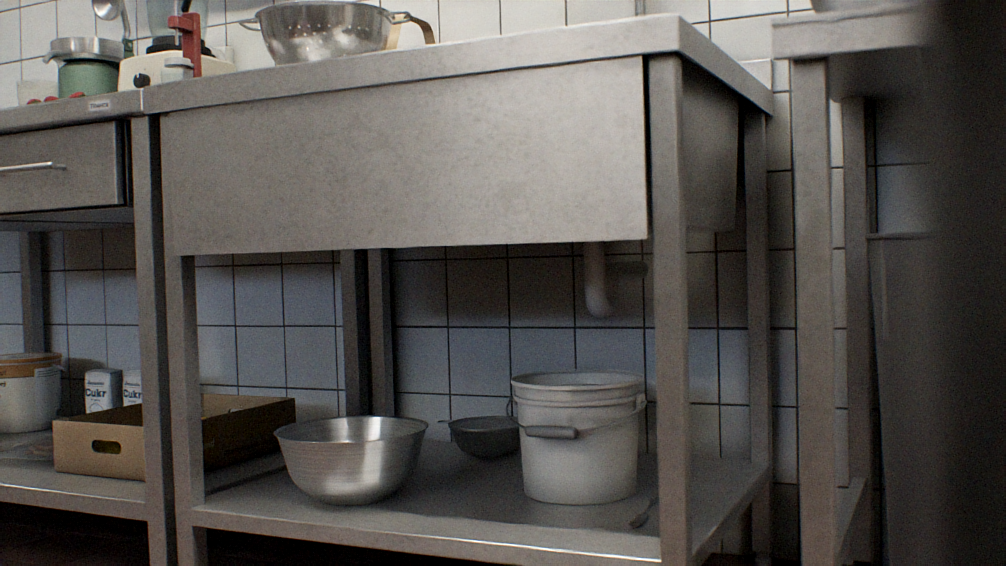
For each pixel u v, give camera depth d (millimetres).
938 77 129
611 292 1686
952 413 130
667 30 1216
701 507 1524
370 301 2171
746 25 1861
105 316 2602
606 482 1564
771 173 1852
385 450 1554
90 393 2411
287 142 1475
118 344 2584
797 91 1182
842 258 1803
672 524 1260
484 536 1403
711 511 1498
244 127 1509
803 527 1198
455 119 1353
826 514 1185
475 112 1340
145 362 1640
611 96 1257
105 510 1701
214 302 2437
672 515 1260
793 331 1846
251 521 1553
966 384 129
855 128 1709
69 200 1704
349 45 1592
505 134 1322
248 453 1997
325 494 1570
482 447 2019
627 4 1959
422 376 2191
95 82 2207
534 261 2066
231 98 1510
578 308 2028
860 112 1705
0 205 1782
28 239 2624
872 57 1353
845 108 1715
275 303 2357
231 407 2215
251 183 1507
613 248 1991
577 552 1318
